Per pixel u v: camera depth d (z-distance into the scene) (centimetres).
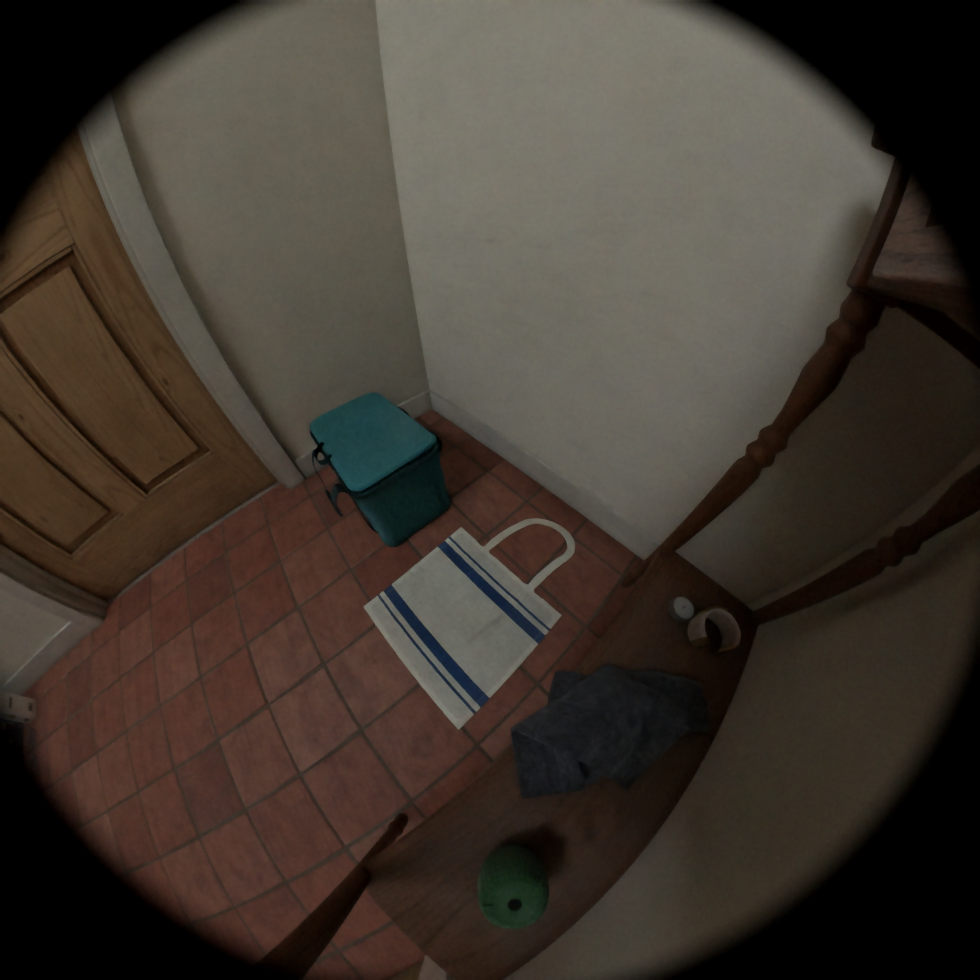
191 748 31.9
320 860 23.1
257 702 41.6
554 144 26.0
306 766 34.8
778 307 20.6
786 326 21.0
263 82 18.8
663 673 29.4
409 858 17.3
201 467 61.9
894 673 8.5
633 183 23.8
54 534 32.6
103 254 21.8
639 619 36.1
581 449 61.2
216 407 57.9
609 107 18.1
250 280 44.5
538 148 27.8
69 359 25.6
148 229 23.8
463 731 41.2
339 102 29.7
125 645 43.1
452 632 53.5
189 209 27.5
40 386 22.3
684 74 10.3
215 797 26.6
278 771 33.2
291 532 70.9
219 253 36.7
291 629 53.1
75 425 31.9
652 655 32.4
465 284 57.8
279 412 67.5
